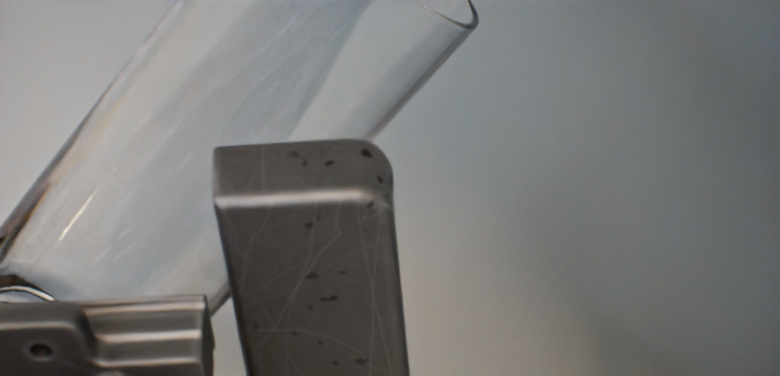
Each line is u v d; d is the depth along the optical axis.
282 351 0.217
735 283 0.398
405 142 0.412
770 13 0.403
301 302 0.211
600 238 0.403
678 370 0.398
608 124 0.406
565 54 0.409
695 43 0.405
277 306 0.212
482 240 0.407
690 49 0.405
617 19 0.408
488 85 0.411
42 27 0.428
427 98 0.413
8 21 0.430
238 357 0.413
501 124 0.409
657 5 0.407
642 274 0.401
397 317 0.214
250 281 0.209
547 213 0.406
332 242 0.204
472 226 0.408
